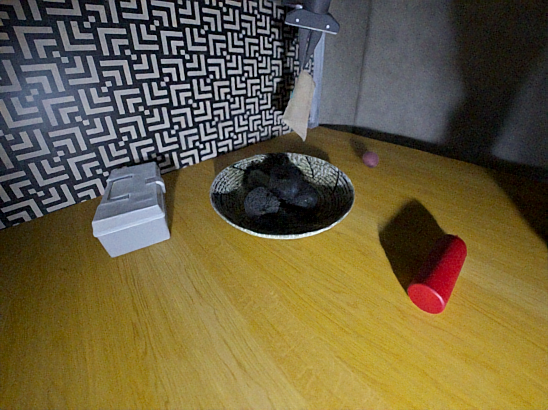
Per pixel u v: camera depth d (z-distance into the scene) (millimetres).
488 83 1118
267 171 684
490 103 1140
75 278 328
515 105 1050
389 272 348
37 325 252
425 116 1448
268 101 957
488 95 1136
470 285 310
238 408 193
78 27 428
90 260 367
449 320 264
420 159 801
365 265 364
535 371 200
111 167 576
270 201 442
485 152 1231
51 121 446
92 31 450
